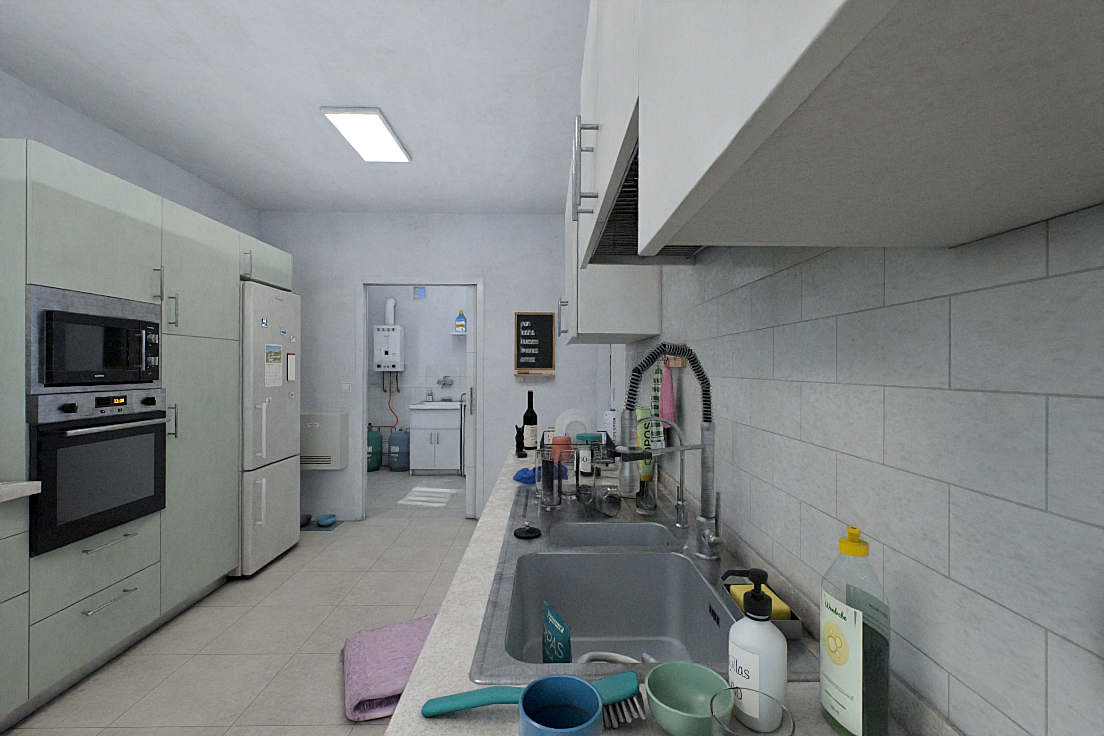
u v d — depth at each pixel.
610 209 0.960
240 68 2.167
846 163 0.304
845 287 0.693
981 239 0.476
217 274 2.767
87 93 2.371
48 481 1.807
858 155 0.292
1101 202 0.373
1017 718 0.438
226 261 2.844
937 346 0.529
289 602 2.715
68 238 1.905
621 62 0.624
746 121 0.231
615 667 0.677
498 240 4.197
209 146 2.937
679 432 1.272
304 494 4.161
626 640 1.087
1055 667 0.406
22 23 1.887
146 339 2.241
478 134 2.773
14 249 1.766
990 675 0.465
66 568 1.902
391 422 6.454
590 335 1.926
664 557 1.104
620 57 0.633
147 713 1.843
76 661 1.944
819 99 0.231
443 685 0.641
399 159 3.041
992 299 0.464
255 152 3.017
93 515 1.987
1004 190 0.348
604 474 1.915
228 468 2.869
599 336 1.986
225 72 2.197
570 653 0.840
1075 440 0.391
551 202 3.910
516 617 0.939
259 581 2.979
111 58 2.100
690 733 0.522
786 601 0.843
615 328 1.810
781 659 0.566
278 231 4.159
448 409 5.901
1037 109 0.240
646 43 0.466
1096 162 0.301
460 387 6.473
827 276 0.738
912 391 0.565
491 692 0.582
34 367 1.781
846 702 0.546
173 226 2.440
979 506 0.477
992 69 0.208
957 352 0.503
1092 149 0.283
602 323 1.809
